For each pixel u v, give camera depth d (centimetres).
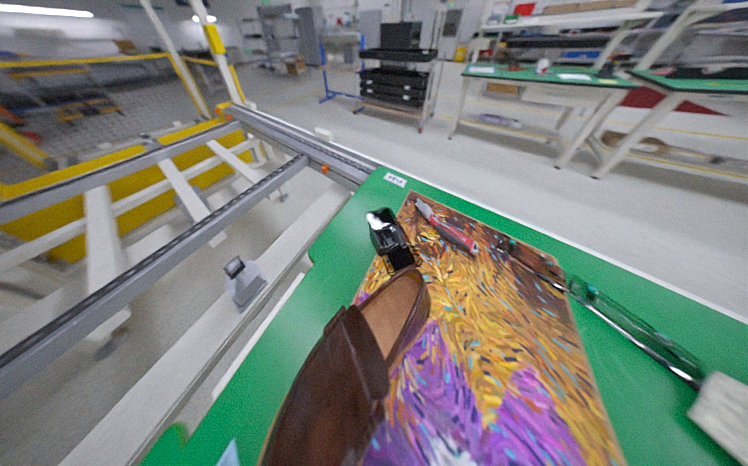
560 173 162.7
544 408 25.8
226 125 110.4
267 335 31.4
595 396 26.8
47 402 79.4
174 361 38.9
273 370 28.5
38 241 65.3
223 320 42.9
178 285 103.8
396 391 26.5
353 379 23.3
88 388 80.0
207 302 96.6
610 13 148.2
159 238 74.2
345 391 22.9
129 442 33.2
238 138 157.3
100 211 67.1
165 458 24.6
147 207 122.1
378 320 30.4
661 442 25.1
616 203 137.2
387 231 43.9
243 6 709.0
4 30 408.9
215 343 40.2
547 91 149.1
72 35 457.0
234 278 44.7
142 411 35.1
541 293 34.8
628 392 27.3
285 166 75.0
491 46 592.2
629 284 36.4
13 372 35.9
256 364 29.0
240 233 126.7
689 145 191.8
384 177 61.0
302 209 140.7
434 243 42.4
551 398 26.4
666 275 102.8
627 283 36.5
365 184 58.8
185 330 89.0
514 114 262.8
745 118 230.9
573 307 33.4
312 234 58.6
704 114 241.8
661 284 37.1
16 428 76.5
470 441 24.0
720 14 376.6
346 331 26.6
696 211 133.1
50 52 443.8
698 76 127.5
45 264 98.2
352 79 474.0
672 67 416.2
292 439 21.6
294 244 56.2
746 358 30.7
